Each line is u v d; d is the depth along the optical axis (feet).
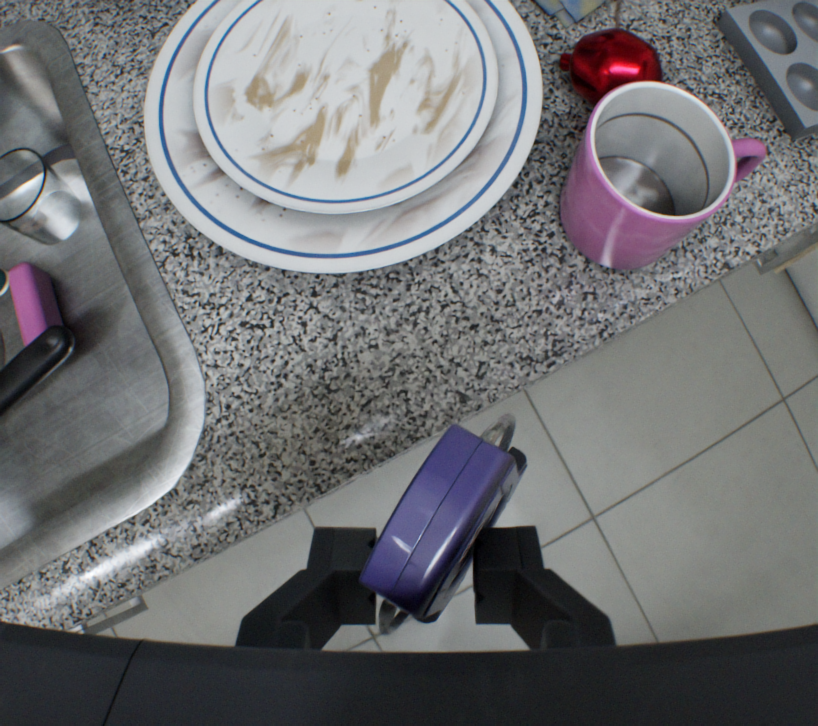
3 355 1.945
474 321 1.364
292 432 1.347
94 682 0.369
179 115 1.371
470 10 1.363
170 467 1.339
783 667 0.366
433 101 1.379
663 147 1.267
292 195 1.327
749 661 0.374
